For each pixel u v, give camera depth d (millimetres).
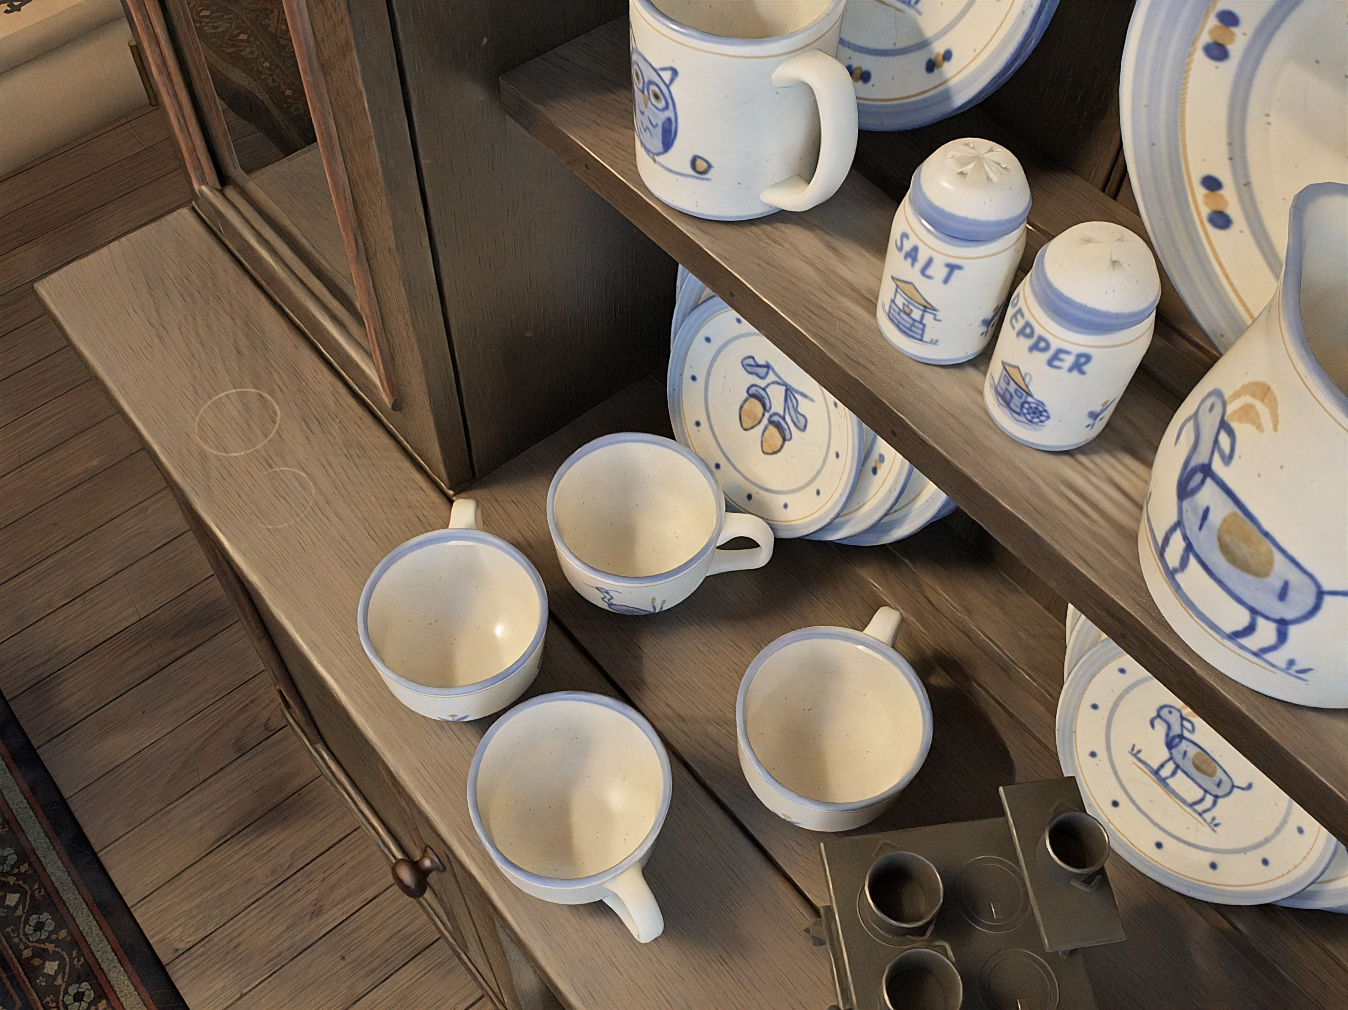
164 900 1434
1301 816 597
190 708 1569
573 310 759
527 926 655
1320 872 592
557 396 809
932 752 712
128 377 856
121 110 2185
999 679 738
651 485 780
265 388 852
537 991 1139
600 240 730
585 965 644
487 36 572
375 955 1404
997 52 497
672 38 467
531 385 782
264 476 812
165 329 881
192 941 1409
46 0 2002
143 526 1718
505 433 798
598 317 781
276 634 1137
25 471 1767
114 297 897
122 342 874
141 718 1560
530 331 744
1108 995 638
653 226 554
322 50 561
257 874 1453
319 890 1444
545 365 777
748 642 749
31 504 1736
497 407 773
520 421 800
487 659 732
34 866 1445
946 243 445
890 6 538
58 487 1752
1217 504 378
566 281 735
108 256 920
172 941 1408
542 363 774
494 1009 1374
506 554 709
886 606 694
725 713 724
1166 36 446
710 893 666
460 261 662
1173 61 450
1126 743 663
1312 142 439
